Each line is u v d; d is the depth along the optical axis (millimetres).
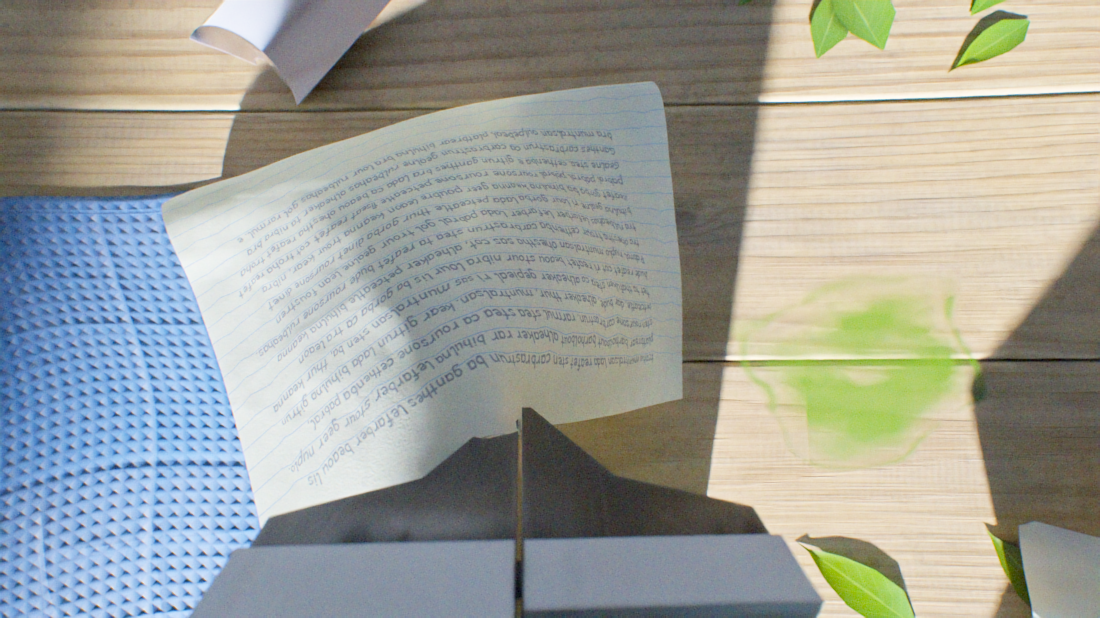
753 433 225
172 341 232
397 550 67
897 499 222
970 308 228
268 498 138
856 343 227
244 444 152
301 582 62
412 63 243
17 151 243
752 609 62
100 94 245
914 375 226
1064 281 229
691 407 227
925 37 240
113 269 236
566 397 154
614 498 82
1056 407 224
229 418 229
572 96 215
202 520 225
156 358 231
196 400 230
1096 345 226
